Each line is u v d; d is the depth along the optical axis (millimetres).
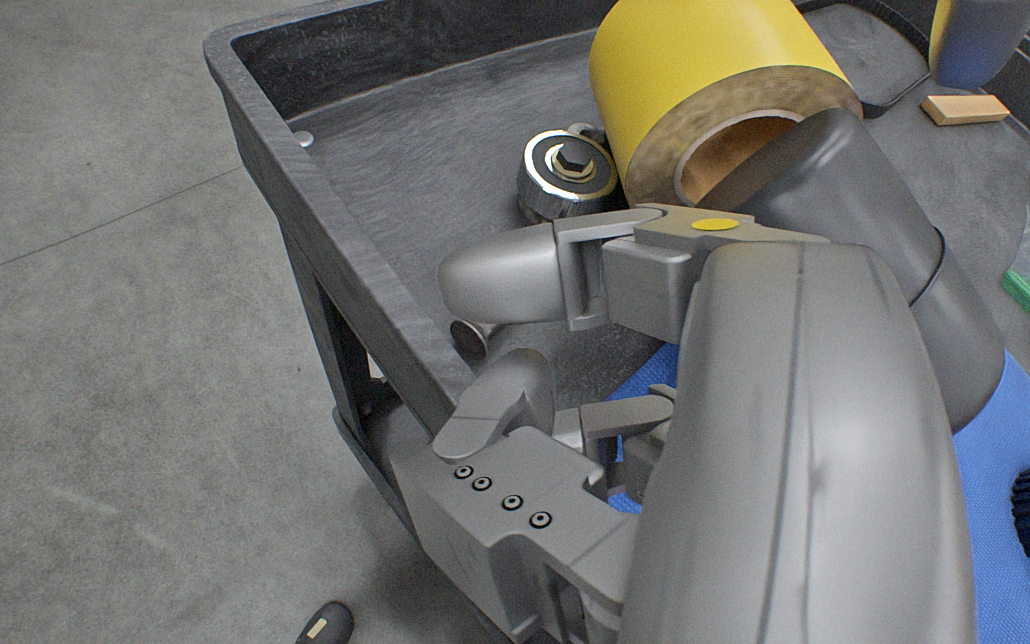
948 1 122
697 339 72
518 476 89
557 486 85
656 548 54
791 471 52
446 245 288
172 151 1137
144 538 778
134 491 805
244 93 221
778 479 52
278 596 800
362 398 743
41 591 705
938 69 136
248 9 1438
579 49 412
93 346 891
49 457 788
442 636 843
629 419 149
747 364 63
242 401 932
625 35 271
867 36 625
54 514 754
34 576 711
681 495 56
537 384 125
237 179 1149
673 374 285
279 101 286
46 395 829
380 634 818
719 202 236
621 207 337
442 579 888
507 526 78
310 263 272
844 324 63
